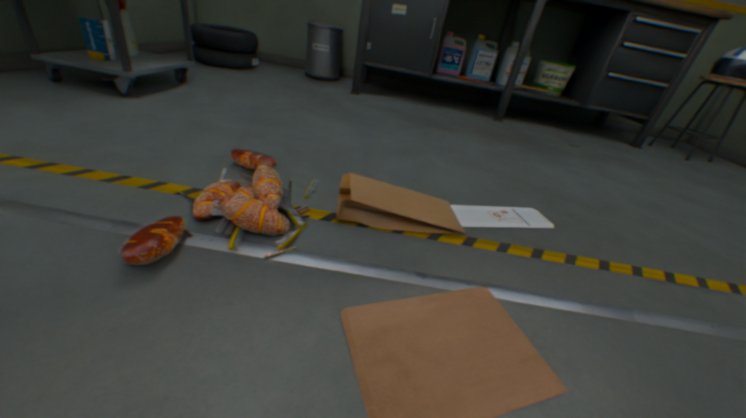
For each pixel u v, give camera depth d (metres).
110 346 0.484
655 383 0.596
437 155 1.491
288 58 2.831
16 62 1.490
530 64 2.744
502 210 1.109
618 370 0.608
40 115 1.132
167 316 0.543
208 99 1.628
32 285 0.550
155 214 0.770
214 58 2.265
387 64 2.228
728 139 2.627
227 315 0.565
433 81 2.861
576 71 2.474
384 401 0.482
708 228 1.291
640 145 2.399
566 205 1.245
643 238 1.112
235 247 0.690
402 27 2.109
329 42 2.436
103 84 1.547
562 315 0.711
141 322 0.526
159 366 0.471
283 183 1.010
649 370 0.620
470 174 1.354
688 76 2.716
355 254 0.770
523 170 1.517
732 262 1.071
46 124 1.080
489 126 2.191
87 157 0.942
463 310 0.663
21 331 0.481
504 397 0.519
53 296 0.539
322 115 1.731
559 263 0.887
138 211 0.769
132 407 0.421
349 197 1.001
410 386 0.507
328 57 2.490
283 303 0.608
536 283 0.793
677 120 2.901
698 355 0.677
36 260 0.596
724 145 2.650
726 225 1.354
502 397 0.518
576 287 0.807
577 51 2.510
